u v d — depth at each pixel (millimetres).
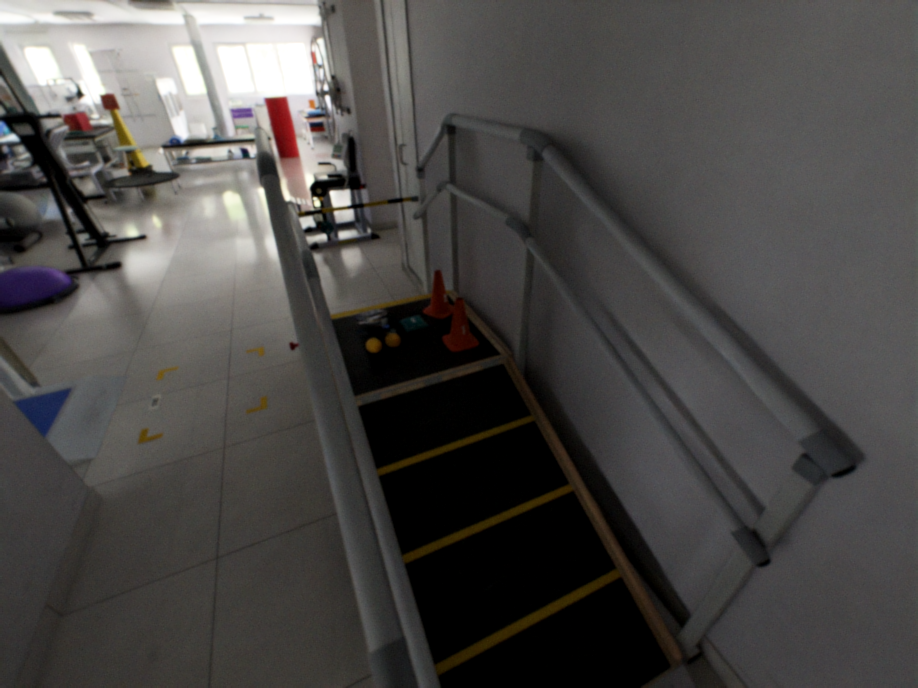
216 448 2009
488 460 1529
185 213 5384
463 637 1194
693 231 953
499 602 1258
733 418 976
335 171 4320
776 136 752
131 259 4089
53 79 7443
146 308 3227
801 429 772
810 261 750
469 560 1318
